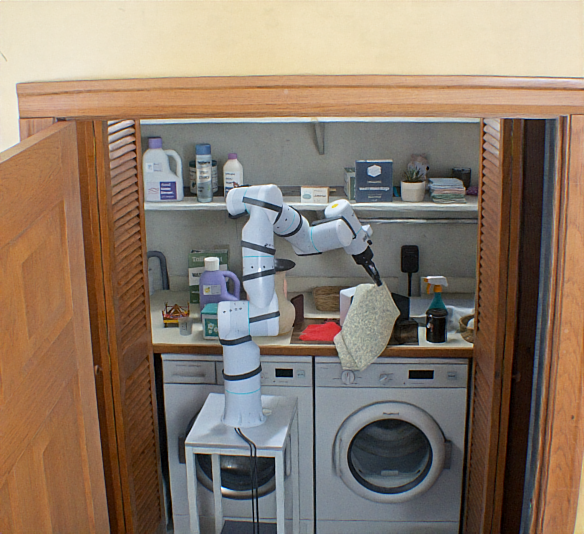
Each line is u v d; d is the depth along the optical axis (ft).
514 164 10.398
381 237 14.809
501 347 10.971
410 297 14.617
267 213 10.943
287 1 5.981
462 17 5.903
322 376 12.919
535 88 5.928
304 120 13.125
